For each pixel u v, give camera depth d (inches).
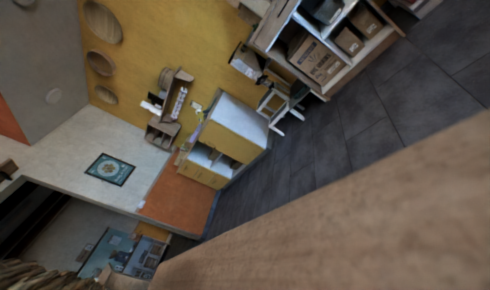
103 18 83.67
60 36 82.06
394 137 40.16
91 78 109.93
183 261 10.22
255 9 55.30
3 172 83.29
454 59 37.07
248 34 78.22
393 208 2.50
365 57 58.85
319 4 66.47
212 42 83.11
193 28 80.30
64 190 98.21
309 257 3.27
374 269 2.35
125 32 86.72
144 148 129.43
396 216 2.42
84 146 111.50
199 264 7.84
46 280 6.03
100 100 121.82
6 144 94.37
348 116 56.36
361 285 2.39
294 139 79.22
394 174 2.70
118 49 93.52
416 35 48.54
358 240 2.69
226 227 97.62
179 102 104.17
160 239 238.70
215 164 119.30
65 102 105.16
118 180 111.08
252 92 97.78
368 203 2.82
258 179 91.67
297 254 3.54
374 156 42.15
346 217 3.03
